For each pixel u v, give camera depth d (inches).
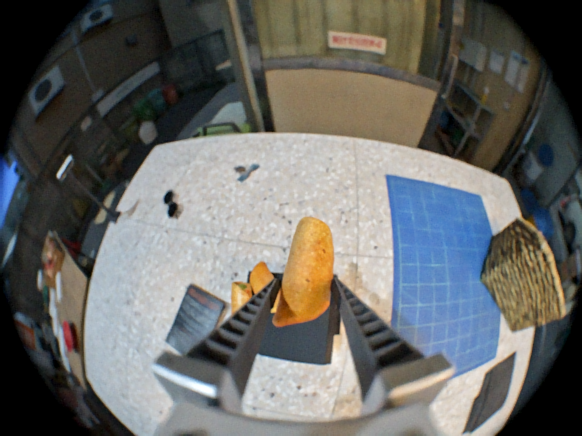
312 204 19.46
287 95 39.24
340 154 22.88
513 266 7.75
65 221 51.79
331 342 10.01
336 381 10.97
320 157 22.82
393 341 2.33
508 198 17.05
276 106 42.48
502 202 16.90
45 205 31.90
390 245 16.47
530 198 44.69
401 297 13.84
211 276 16.47
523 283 6.43
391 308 13.60
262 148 24.70
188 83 124.70
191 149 27.07
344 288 4.76
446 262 14.60
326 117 43.28
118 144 92.85
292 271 5.42
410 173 20.64
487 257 12.92
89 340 10.82
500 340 7.81
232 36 25.75
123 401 6.88
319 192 20.14
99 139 72.11
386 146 23.34
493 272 10.73
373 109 37.97
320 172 21.55
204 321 13.55
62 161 42.26
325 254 5.73
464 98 49.31
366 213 18.40
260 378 11.54
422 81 26.50
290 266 5.60
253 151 24.57
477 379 6.51
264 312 3.81
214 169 23.65
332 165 21.99
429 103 30.84
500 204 16.79
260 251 17.41
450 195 18.42
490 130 37.78
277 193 20.54
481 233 15.26
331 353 9.83
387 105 35.80
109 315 13.77
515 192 51.42
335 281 5.39
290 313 4.55
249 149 24.90
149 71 91.08
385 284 14.74
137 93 92.57
